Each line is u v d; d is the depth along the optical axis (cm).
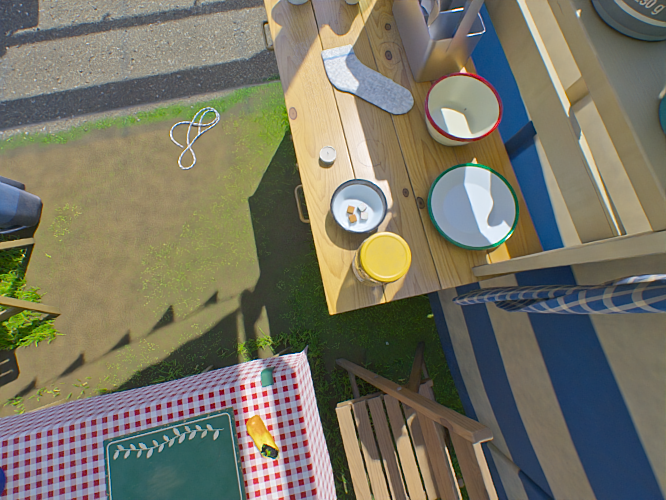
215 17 172.9
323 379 131.7
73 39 168.6
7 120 157.2
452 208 58.5
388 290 55.4
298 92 64.3
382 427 87.8
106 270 140.9
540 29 53.7
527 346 70.9
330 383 131.3
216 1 175.4
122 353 133.1
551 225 56.5
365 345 134.9
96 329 135.1
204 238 144.7
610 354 49.4
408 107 63.0
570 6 27.9
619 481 53.3
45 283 139.3
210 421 60.6
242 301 138.5
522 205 59.3
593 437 56.9
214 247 143.8
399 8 64.8
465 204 58.7
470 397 113.3
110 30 170.2
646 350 43.4
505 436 93.4
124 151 154.1
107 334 134.7
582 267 51.1
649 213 25.0
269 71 165.4
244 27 171.6
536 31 48.3
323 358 133.5
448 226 57.1
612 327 47.9
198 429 60.3
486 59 70.3
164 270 141.2
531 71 49.9
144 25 171.2
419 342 134.4
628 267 43.3
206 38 169.7
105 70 164.5
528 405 75.3
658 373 42.5
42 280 139.6
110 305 137.5
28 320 134.9
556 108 46.6
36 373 130.9
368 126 62.7
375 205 57.9
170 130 157.0
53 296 138.1
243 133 157.1
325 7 69.2
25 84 162.0
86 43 167.5
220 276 140.9
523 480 87.4
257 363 73.7
